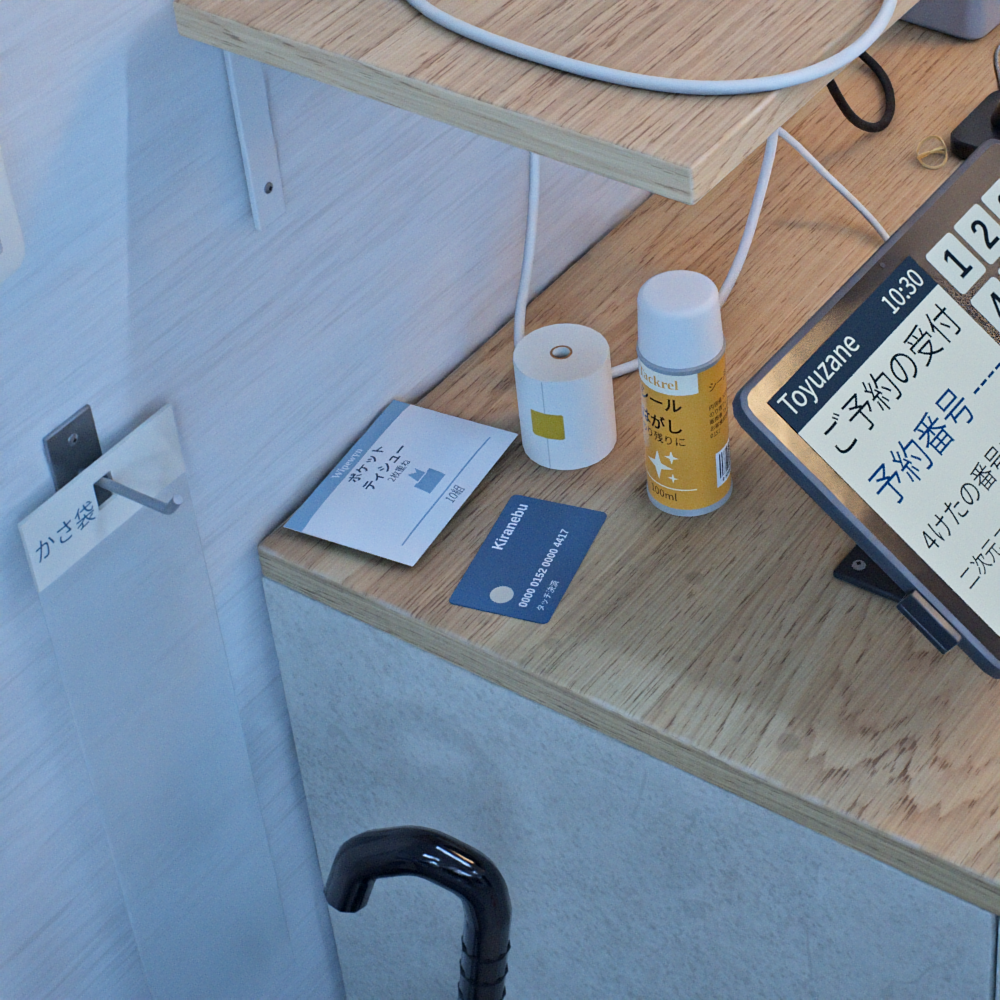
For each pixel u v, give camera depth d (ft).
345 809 4.721
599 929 4.422
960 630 3.744
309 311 4.394
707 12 3.597
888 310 3.988
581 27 3.586
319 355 4.458
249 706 4.602
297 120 4.206
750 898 4.098
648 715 4.021
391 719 4.451
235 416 4.307
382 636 4.321
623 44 3.541
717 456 4.343
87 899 4.365
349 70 3.572
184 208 4.031
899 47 5.594
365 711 4.488
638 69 3.485
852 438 3.828
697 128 3.356
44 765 4.156
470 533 4.394
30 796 4.150
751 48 3.511
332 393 4.526
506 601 4.247
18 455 3.877
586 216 5.077
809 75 3.423
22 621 4.002
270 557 4.396
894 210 5.094
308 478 4.542
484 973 4.114
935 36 5.622
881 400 3.890
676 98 3.419
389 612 4.268
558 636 4.177
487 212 4.770
